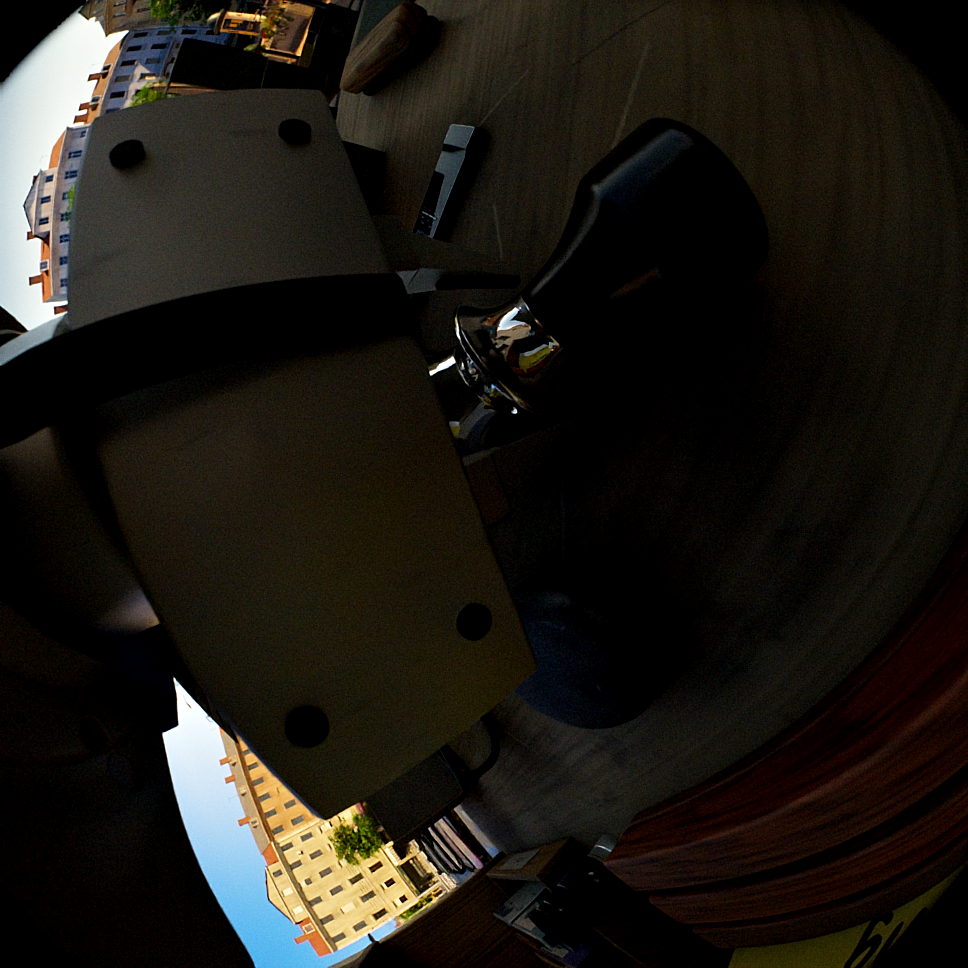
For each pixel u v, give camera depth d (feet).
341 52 2.711
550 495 0.434
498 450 0.248
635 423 0.319
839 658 0.182
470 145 0.336
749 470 0.239
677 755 0.338
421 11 0.242
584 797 0.513
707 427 0.262
